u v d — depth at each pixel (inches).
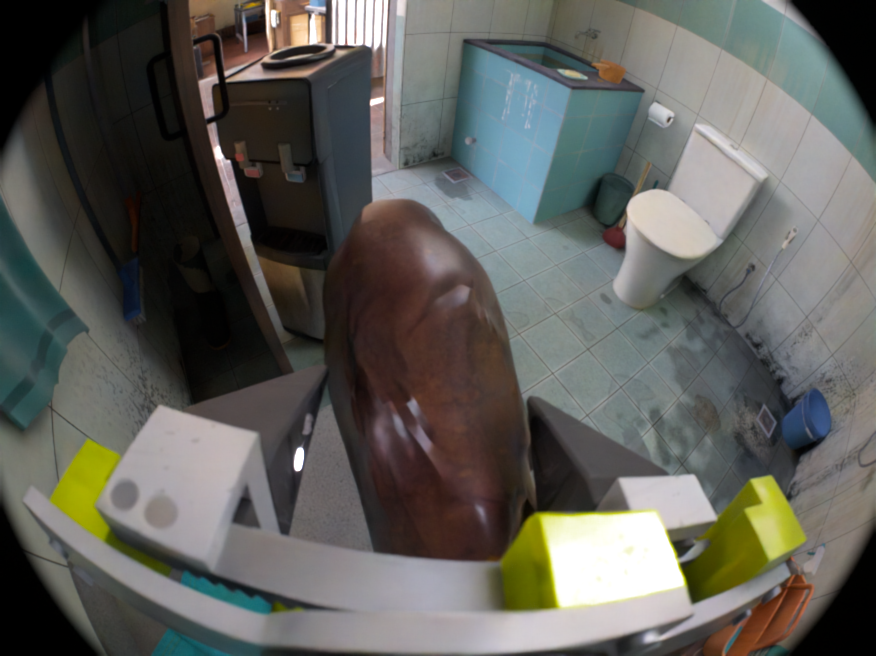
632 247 53.45
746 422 51.07
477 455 4.32
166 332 45.58
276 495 2.85
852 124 21.79
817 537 23.79
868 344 32.80
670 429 49.98
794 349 50.68
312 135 26.99
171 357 43.82
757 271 54.17
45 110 12.56
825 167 32.03
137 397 27.45
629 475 3.19
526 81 55.92
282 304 47.21
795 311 48.52
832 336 41.29
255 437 2.34
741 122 43.78
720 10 32.55
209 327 49.75
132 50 28.31
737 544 2.02
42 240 14.88
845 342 38.41
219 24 181.90
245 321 54.50
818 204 36.60
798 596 17.03
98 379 20.62
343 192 36.56
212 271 59.72
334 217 36.36
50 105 12.04
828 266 38.77
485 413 4.63
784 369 53.97
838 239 34.91
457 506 4.05
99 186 29.01
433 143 80.10
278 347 39.09
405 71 61.82
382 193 74.84
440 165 82.84
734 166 44.77
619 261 69.93
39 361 11.10
